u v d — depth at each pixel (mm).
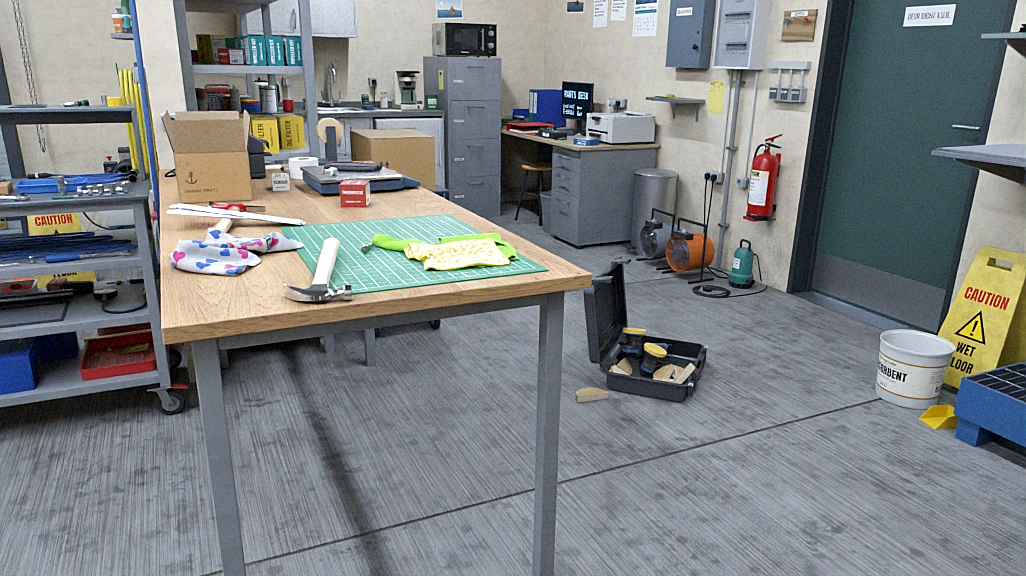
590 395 2901
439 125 5737
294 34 5403
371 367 3184
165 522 2109
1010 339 3041
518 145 6825
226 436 1278
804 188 4105
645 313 3930
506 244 1669
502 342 3492
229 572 1358
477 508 2202
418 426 2684
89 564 1931
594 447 2561
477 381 3066
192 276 1403
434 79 5992
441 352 3360
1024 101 2998
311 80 2952
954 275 3364
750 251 4339
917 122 3594
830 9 3800
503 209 6562
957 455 2553
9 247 2607
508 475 2380
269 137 2993
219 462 1286
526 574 1924
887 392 2939
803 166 4092
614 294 3353
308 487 2293
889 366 2906
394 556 1984
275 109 3834
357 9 5846
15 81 5013
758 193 4217
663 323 3785
